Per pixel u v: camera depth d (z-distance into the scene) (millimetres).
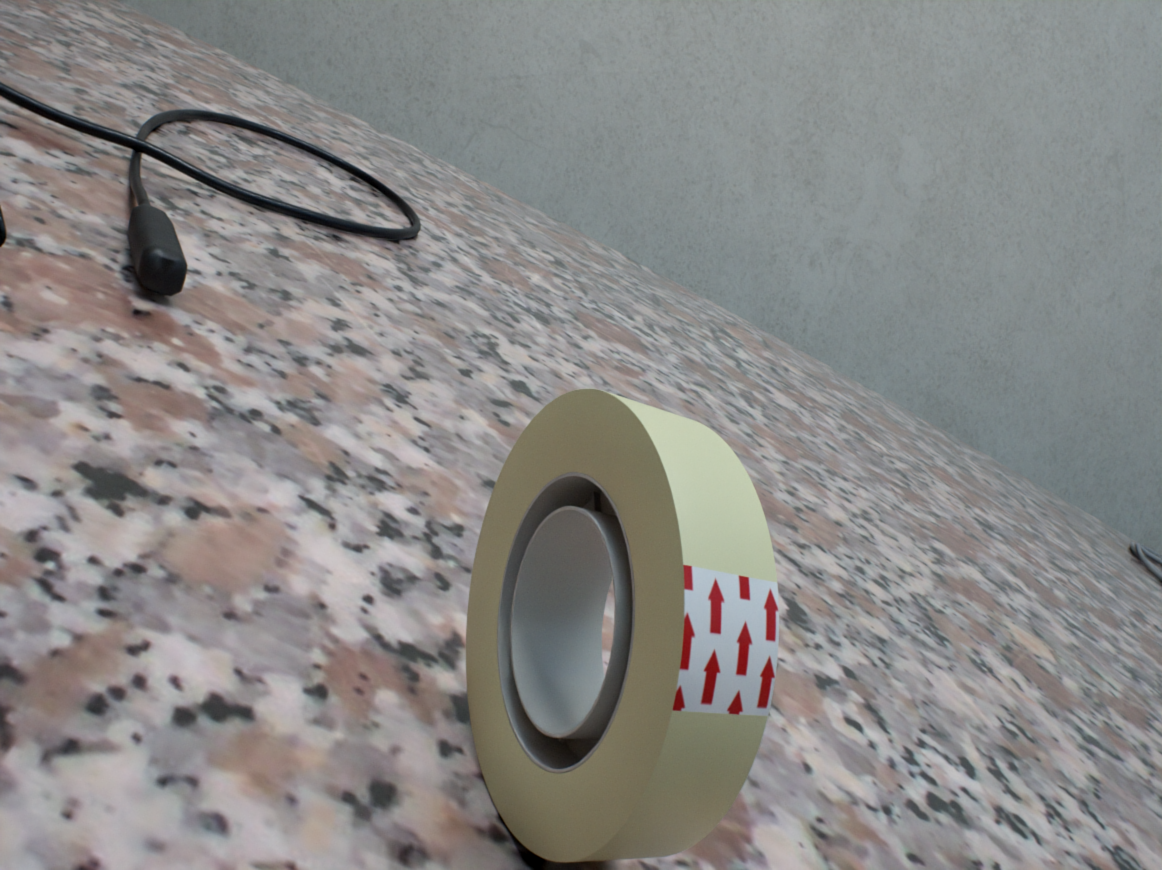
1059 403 1049
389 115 922
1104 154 986
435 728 166
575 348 435
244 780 135
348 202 465
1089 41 957
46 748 120
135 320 242
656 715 129
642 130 945
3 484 161
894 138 966
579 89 931
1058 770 285
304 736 149
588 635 169
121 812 119
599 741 138
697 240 974
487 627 165
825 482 450
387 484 235
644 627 134
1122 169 992
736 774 138
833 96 951
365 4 896
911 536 443
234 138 467
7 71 379
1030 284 1014
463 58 915
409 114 923
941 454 696
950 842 216
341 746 151
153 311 252
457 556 222
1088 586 557
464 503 247
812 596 312
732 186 964
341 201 460
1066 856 237
